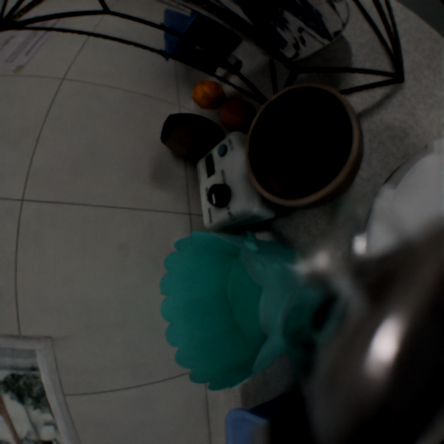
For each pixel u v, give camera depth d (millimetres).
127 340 265
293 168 204
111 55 403
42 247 240
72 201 281
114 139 347
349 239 172
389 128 123
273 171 192
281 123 178
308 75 203
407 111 98
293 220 240
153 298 307
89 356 228
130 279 297
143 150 374
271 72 254
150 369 266
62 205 271
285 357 218
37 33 289
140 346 272
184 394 275
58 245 254
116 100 373
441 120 63
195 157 369
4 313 181
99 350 239
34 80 277
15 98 249
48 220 254
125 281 292
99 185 311
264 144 191
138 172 356
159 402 250
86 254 273
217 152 278
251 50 296
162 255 337
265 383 235
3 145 229
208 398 293
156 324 296
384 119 126
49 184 266
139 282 303
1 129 229
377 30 86
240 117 266
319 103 134
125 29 471
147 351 274
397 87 100
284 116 171
